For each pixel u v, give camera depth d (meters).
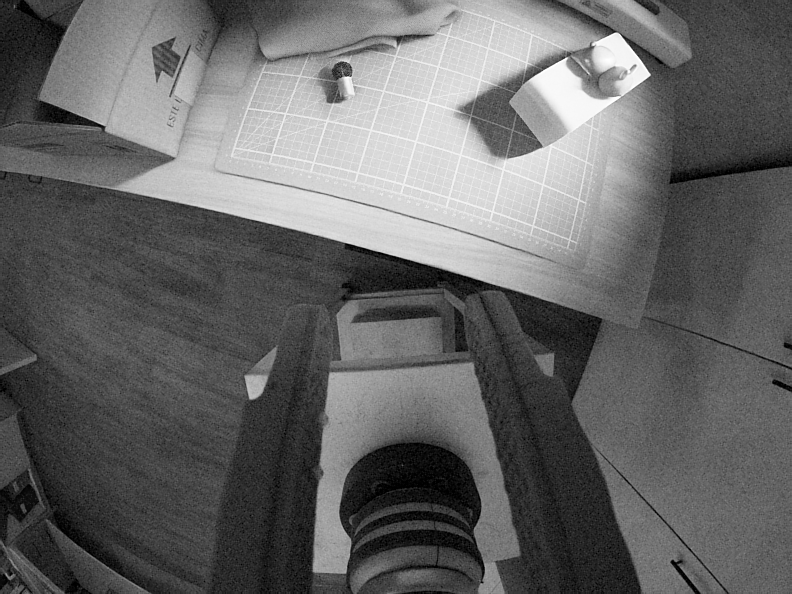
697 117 0.556
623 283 0.366
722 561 0.331
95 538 1.500
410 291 1.042
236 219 1.193
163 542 1.462
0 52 0.113
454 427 0.383
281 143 0.332
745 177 0.551
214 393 1.297
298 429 0.061
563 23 0.312
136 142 0.251
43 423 1.331
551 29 0.315
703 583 0.342
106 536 1.485
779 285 0.432
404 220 0.351
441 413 0.380
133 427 1.324
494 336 0.079
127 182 0.332
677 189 0.860
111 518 1.445
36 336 1.239
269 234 1.206
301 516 0.052
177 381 1.287
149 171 0.332
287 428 0.061
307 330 0.085
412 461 0.345
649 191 0.349
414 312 1.023
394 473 0.341
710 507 0.454
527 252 0.358
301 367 0.074
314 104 0.326
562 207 0.349
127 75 0.198
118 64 0.179
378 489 0.335
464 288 1.253
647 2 0.239
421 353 0.952
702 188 0.737
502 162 0.340
